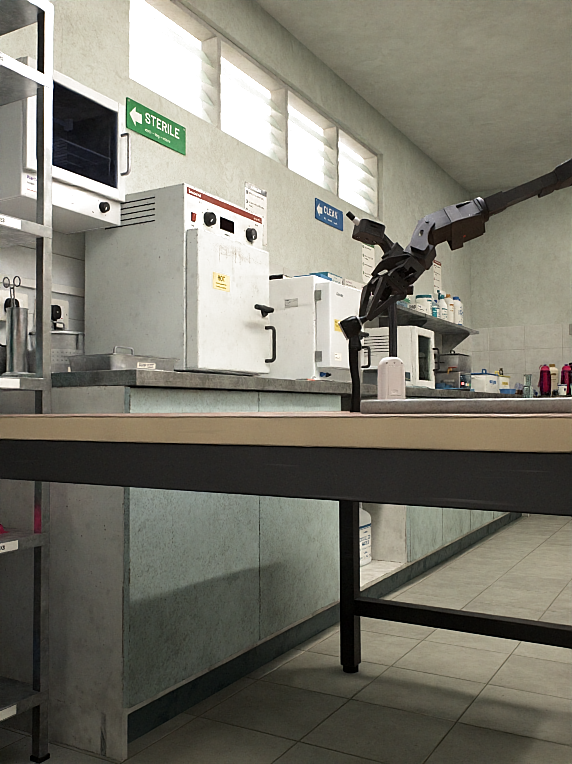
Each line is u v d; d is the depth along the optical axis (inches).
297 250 146.80
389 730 72.78
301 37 148.21
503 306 248.65
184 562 73.90
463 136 202.51
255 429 27.00
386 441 24.34
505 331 247.84
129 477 30.58
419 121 191.76
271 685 84.77
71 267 94.07
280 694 82.09
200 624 75.96
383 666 90.84
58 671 70.88
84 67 97.23
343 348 112.37
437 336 221.04
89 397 69.94
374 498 24.93
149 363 77.98
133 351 80.56
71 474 32.31
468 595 125.17
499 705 78.81
